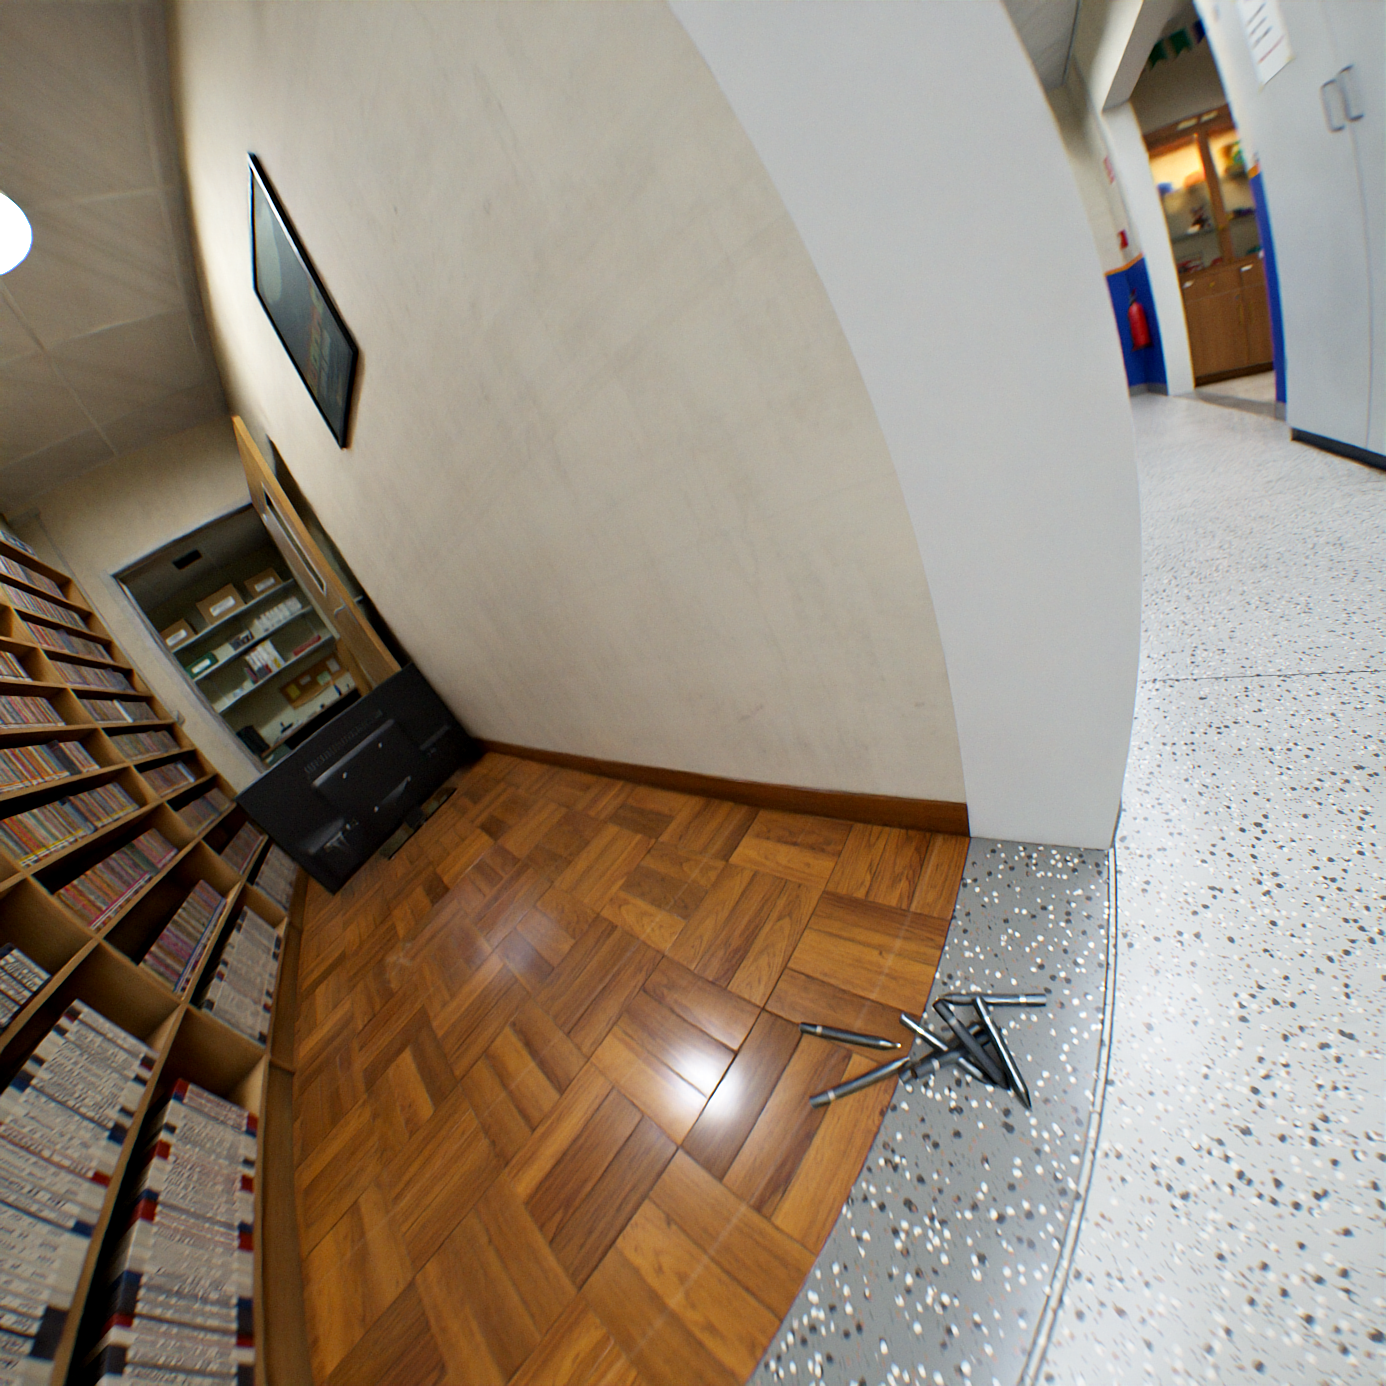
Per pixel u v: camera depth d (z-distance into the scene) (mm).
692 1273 261
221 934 930
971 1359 132
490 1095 524
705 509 499
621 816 1065
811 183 224
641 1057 510
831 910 592
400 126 301
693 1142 386
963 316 239
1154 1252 131
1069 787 426
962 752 497
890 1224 247
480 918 946
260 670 3343
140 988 484
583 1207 348
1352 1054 130
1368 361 417
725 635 619
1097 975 335
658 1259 281
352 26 204
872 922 544
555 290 395
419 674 1821
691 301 340
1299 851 271
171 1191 245
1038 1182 220
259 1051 629
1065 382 227
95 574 1283
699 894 739
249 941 935
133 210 533
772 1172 329
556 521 669
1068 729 389
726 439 424
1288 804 311
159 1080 456
